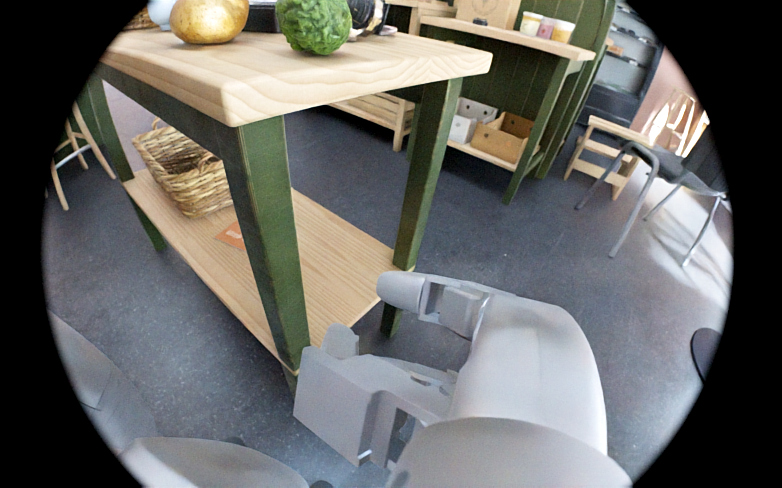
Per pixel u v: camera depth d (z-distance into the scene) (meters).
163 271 1.025
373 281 0.688
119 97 2.404
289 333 0.435
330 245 0.762
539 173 1.907
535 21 1.268
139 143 0.811
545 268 1.269
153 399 0.707
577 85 1.520
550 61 1.542
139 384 0.727
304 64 0.220
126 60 0.264
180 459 0.118
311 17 0.212
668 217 1.795
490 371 0.073
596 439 0.055
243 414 0.722
